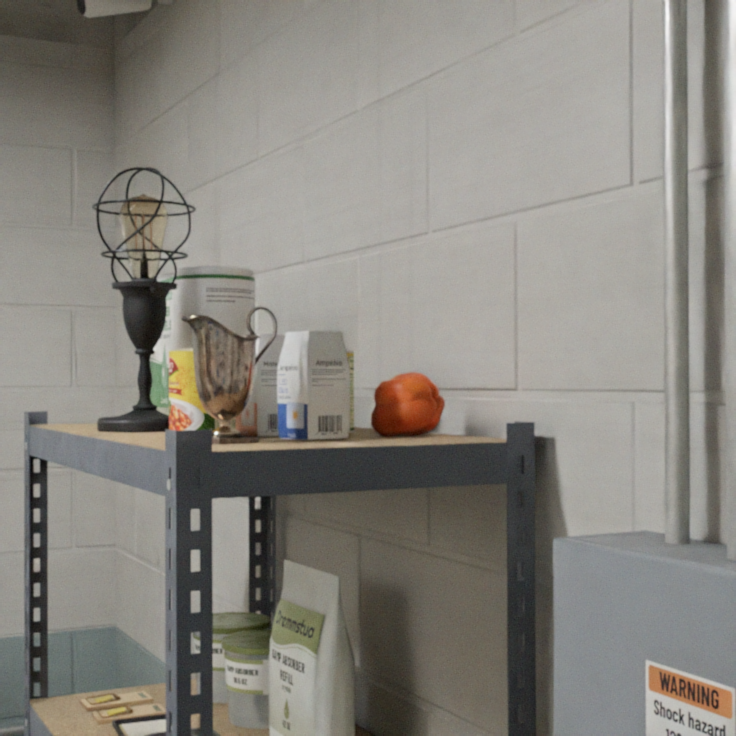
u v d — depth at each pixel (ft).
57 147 9.449
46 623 5.795
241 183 6.917
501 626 4.376
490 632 4.445
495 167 4.416
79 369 9.506
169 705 3.533
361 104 5.475
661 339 3.572
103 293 9.600
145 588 8.794
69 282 9.474
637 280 3.673
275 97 6.432
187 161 7.879
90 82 9.568
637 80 3.685
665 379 3.356
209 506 3.521
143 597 8.844
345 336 5.612
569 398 4.007
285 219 6.298
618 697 3.197
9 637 9.242
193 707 3.492
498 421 4.397
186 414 4.184
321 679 4.672
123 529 9.375
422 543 4.930
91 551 9.536
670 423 3.337
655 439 3.593
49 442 5.222
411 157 5.016
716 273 3.359
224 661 5.363
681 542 3.325
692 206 3.449
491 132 4.442
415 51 4.986
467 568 4.597
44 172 9.393
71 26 9.509
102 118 9.611
